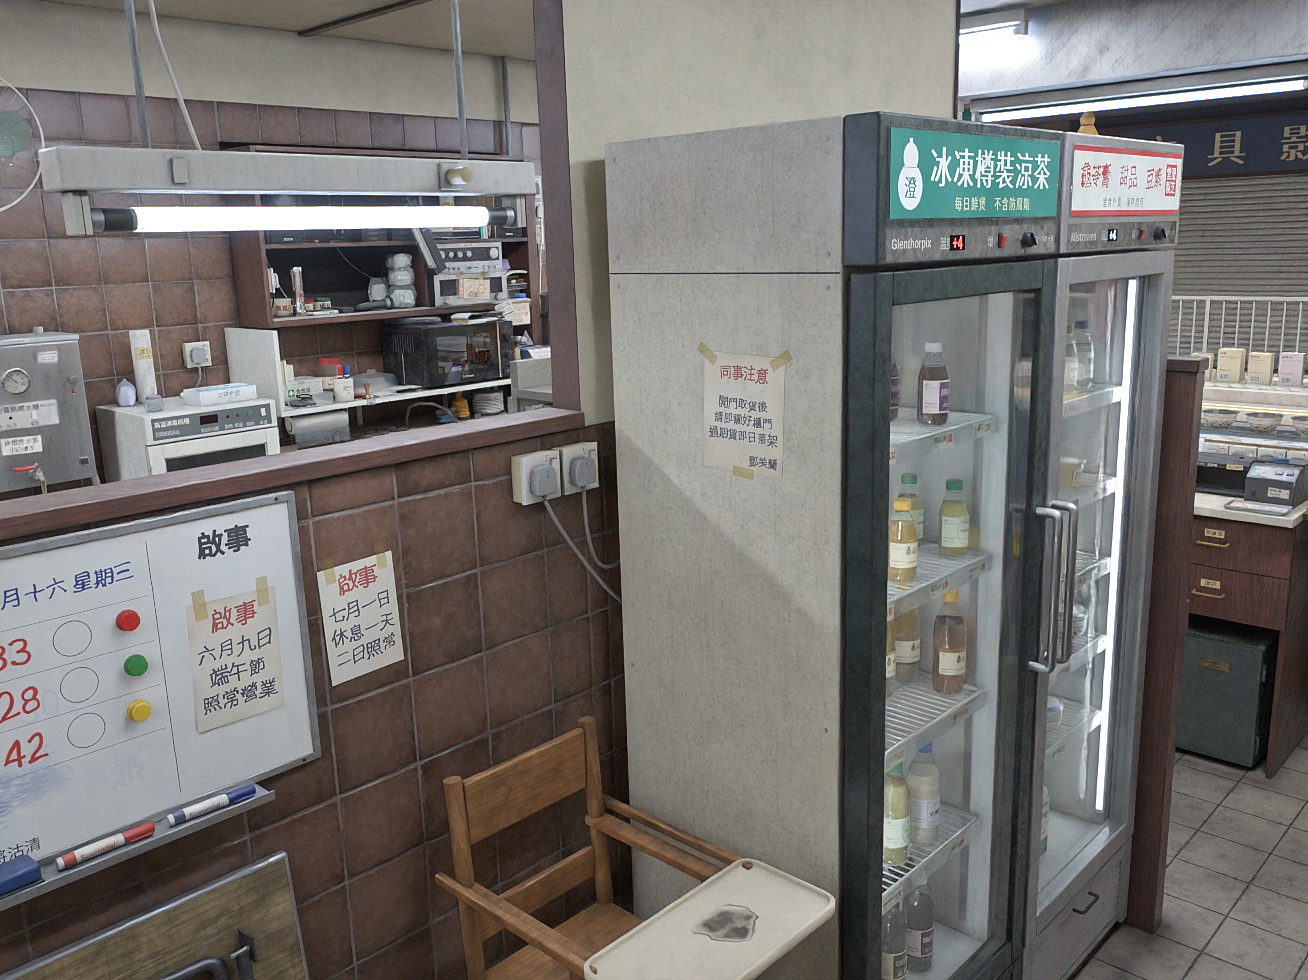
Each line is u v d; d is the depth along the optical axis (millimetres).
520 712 2041
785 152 1680
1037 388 2061
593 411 2079
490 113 4722
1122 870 2796
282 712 1668
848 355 1681
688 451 1932
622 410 2030
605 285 2060
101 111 3601
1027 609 2155
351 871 1812
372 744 1810
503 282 4547
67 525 1410
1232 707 3663
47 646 1411
